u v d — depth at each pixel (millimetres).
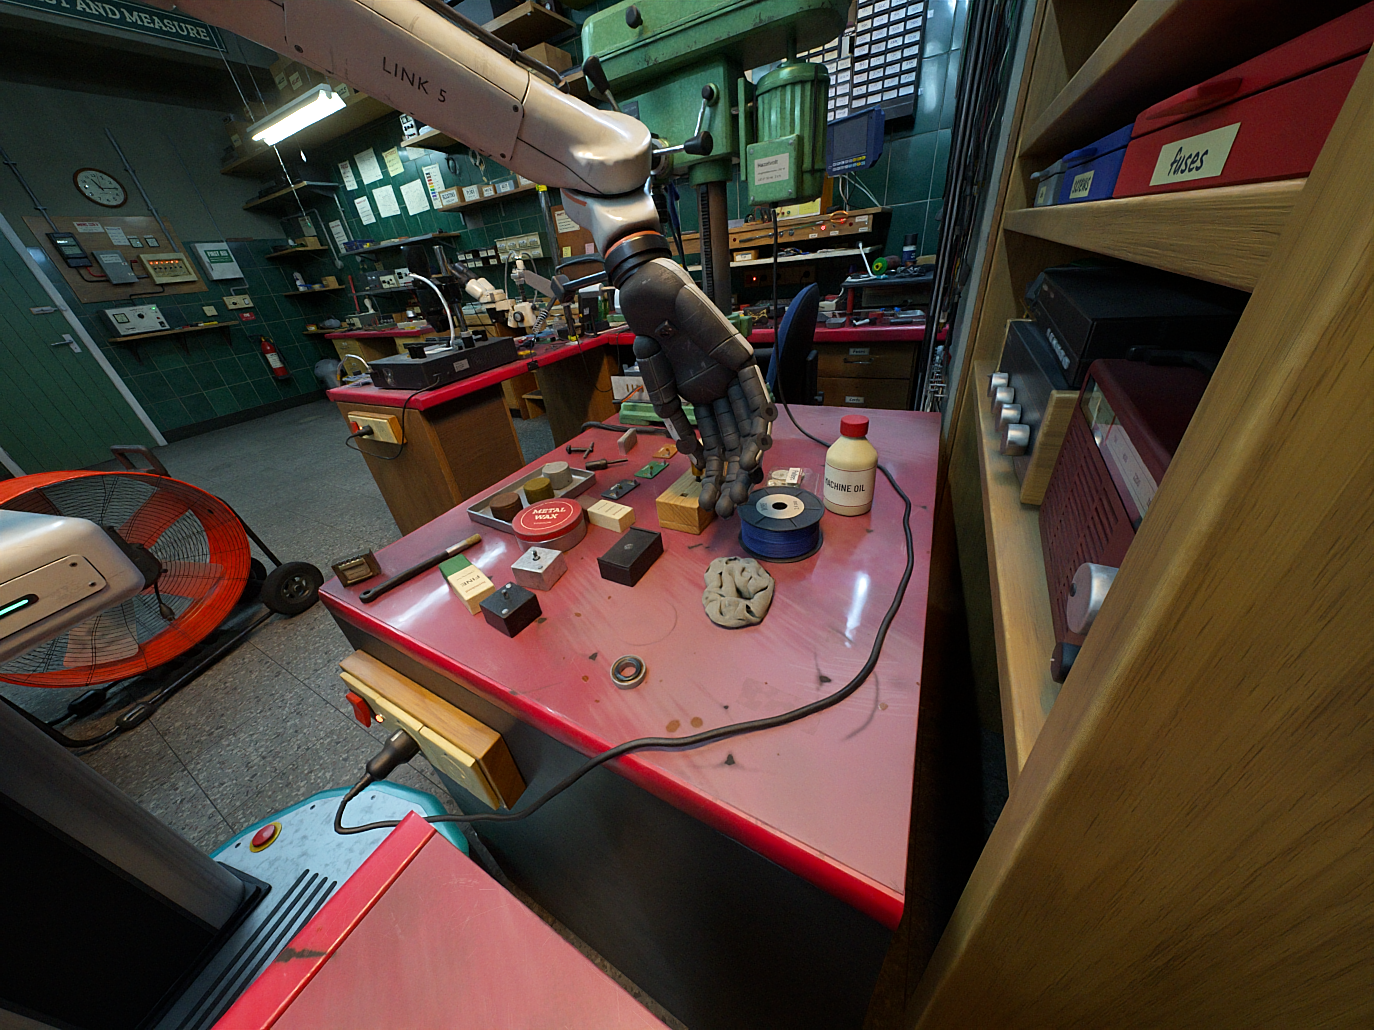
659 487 678
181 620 1500
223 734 1313
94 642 1384
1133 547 125
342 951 203
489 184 3322
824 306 2032
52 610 331
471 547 587
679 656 391
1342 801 111
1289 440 86
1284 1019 150
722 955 433
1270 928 137
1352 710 101
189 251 4315
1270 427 87
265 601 1664
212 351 4555
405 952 200
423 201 3710
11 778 489
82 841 540
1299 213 85
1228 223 112
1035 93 571
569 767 390
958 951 229
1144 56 226
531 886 814
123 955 577
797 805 278
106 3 2877
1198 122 184
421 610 485
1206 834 132
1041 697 220
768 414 404
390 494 1841
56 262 3671
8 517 361
